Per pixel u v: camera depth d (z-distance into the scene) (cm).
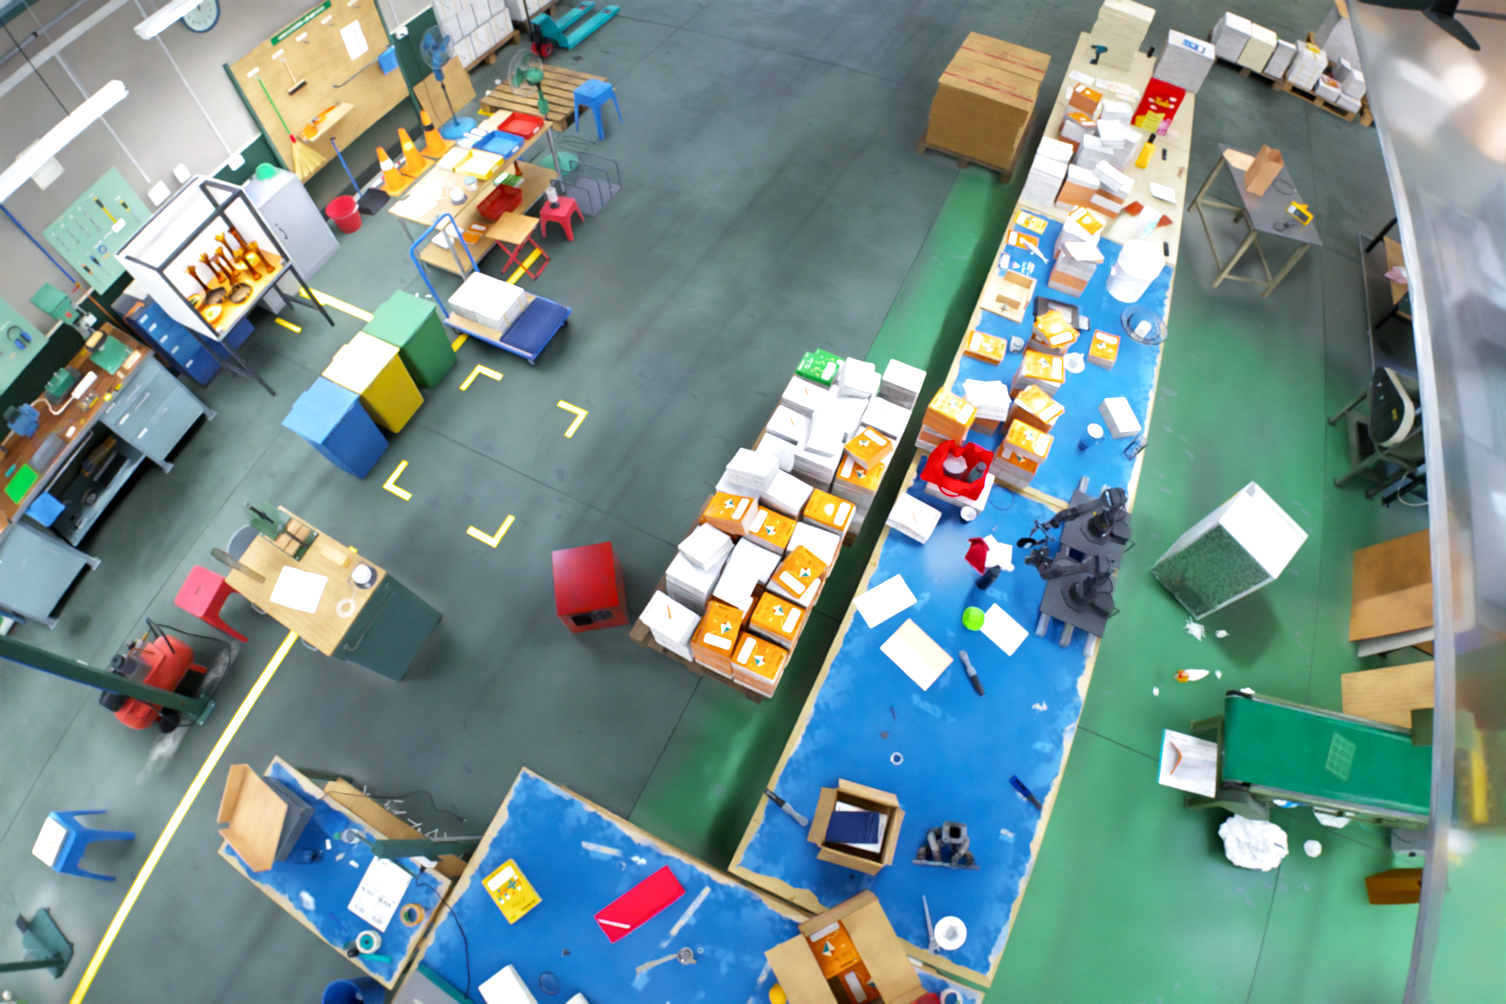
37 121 327.7
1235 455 492.9
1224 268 557.1
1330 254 610.5
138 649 354.8
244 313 448.8
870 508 467.8
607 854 300.0
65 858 302.2
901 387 434.1
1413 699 358.6
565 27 756.5
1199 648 422.9
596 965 277.2
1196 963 334.2
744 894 293.2
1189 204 631.2
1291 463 490.8
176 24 384.6
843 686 338.2
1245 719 319.7
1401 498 477.9
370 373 440.3
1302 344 549.6
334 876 288.5
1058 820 375.4
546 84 678.6
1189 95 601.7
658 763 390.1
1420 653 417.6
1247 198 521.2
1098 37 602.7
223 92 446.0
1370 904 341.1
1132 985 330.8
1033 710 332.6
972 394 388.1
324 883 286.6
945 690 337.4
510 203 560.6
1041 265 474.8
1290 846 362.1
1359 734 313.5
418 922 278.3
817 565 356.9
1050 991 331.6
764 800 312.9
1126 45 593.3
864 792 301.6
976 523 380.0
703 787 384.4
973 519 381.2
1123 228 498.2
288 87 488.4
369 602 348.2
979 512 379.0
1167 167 539.9
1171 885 355.7
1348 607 435.1
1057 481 393.1
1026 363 397.6
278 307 544.7
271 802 277.8
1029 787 315.2
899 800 313.1
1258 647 422.6
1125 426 401.2
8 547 360.7
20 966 274.1
